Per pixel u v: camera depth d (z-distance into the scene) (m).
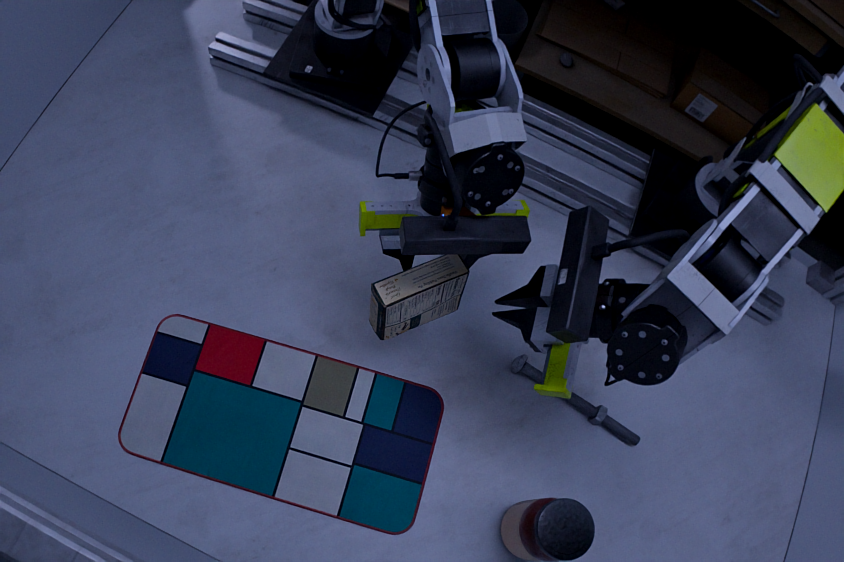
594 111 1.839
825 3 0.892
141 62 0.925
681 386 0.806
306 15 0.871
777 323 0.827
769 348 0.818
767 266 0.428
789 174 0.409
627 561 0.755
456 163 0.514
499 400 0.803
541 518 0.643
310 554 0.762
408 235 0.543
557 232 0.856
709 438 0.789
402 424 0.795
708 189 0.726
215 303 0.834
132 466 0.787
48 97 0.901
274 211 0.863
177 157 0.884
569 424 0.795
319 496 0.776
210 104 0.905
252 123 0.896
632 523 0.766
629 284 0.529
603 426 0.794
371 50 0.840
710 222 0.450
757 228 0.428
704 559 0.754
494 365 0.813
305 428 0.795
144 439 0.793
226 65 0.907
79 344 0.823
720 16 1.550
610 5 1.675
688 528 0.763
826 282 0.807
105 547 0.203
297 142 0.889
